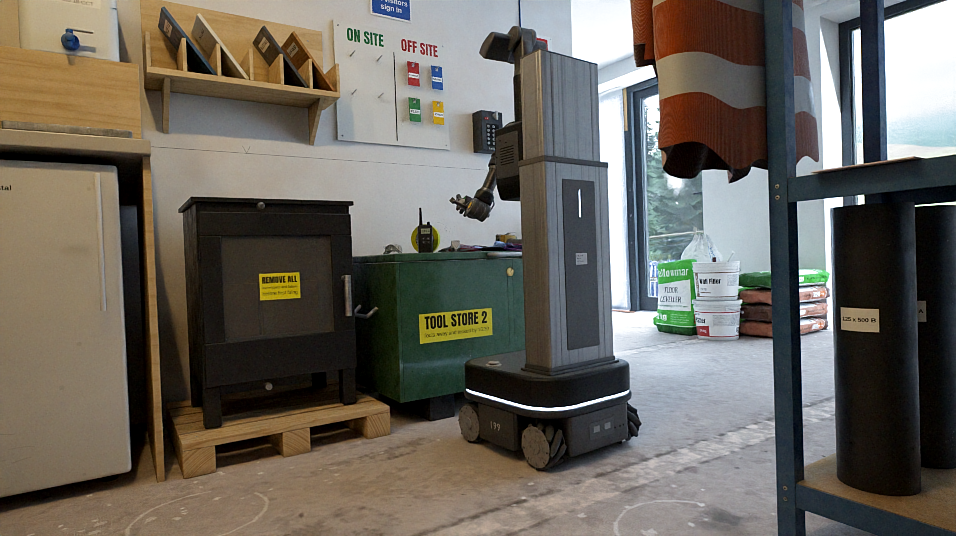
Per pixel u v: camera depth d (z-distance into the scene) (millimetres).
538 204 1502
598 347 1602
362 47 2396
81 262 1397
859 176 915
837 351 1019
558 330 1507
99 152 1406
